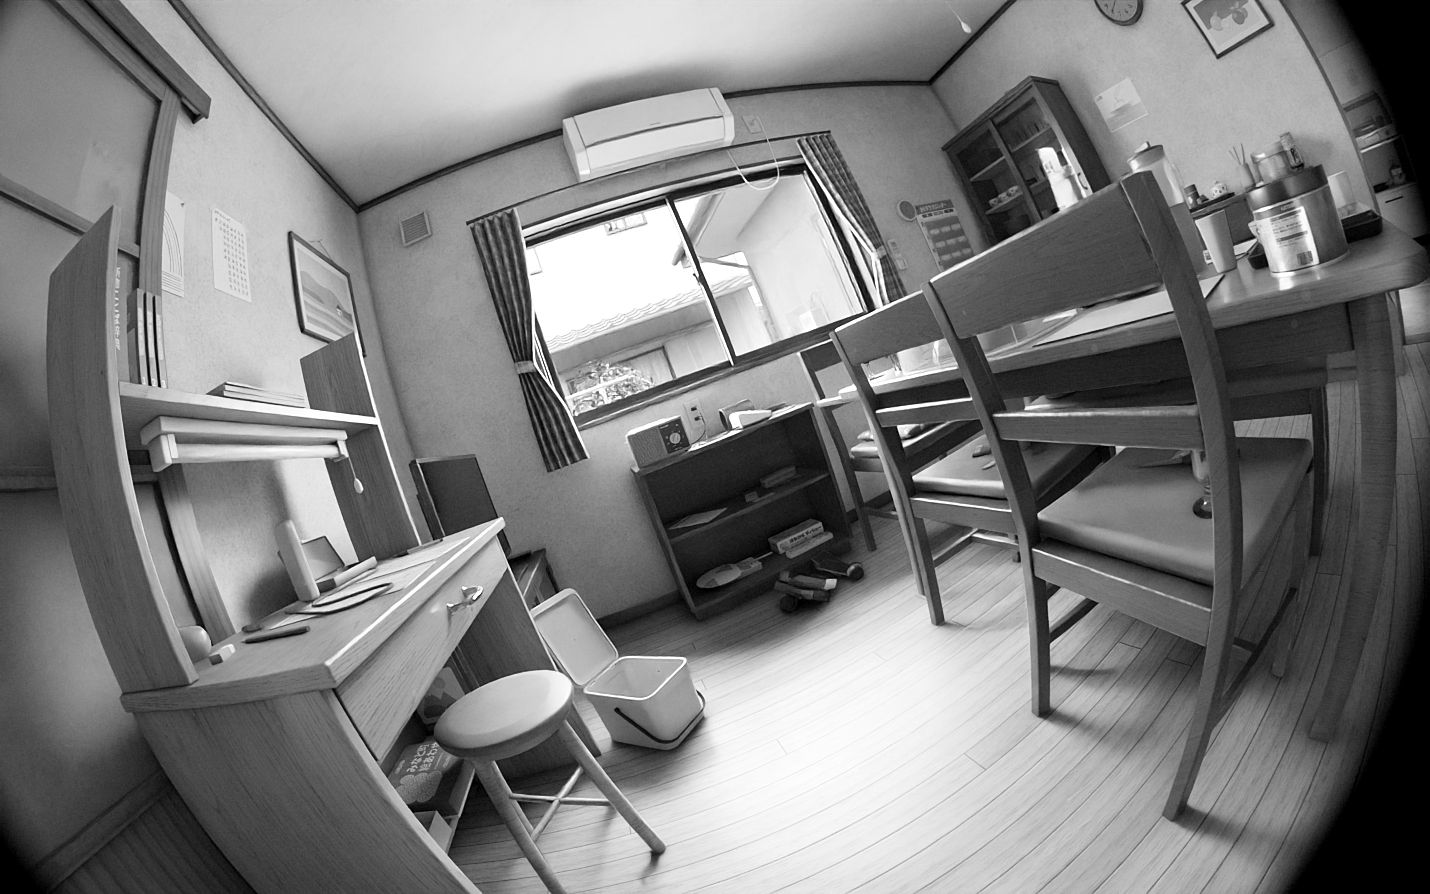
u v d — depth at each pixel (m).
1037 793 0.469
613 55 1.808
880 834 0.578
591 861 0.723
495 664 1.133
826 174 2.375
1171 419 0.295
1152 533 0.403
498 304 2.109
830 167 2.373
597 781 0.728
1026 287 0.452
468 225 2.119
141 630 0.271
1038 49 1.675
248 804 0.273
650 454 1.914
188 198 0.728
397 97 1.513
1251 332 0.279
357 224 2.087
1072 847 0.318
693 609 1.871
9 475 0.183
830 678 1.169
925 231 2.518
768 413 1.956
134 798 0.187
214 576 0.624
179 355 0.678
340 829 0.292
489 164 2.215
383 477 1.127
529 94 1.882
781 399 2.330
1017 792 0.500
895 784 0.688
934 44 2.149
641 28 1.674
